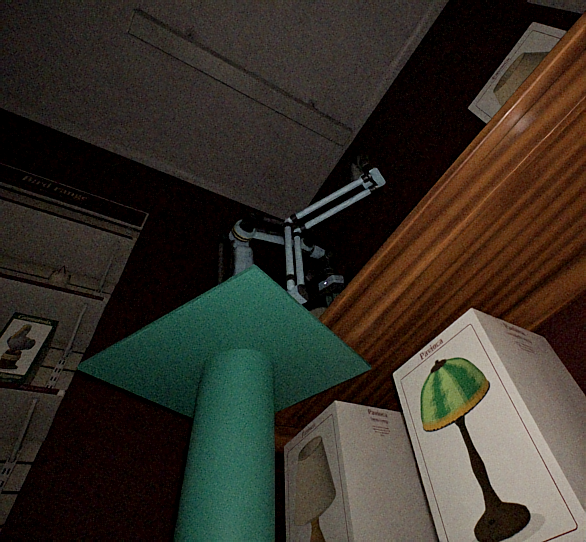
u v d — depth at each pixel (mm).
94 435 1269
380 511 777
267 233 1195
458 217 702
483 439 570
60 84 2206
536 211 809
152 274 1893
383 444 908
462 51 1849
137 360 733
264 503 575
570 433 552
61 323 1350
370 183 1023
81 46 2103
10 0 1931
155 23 1770
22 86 2182
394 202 1863
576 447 532
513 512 497
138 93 2301
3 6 1942
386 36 2313
